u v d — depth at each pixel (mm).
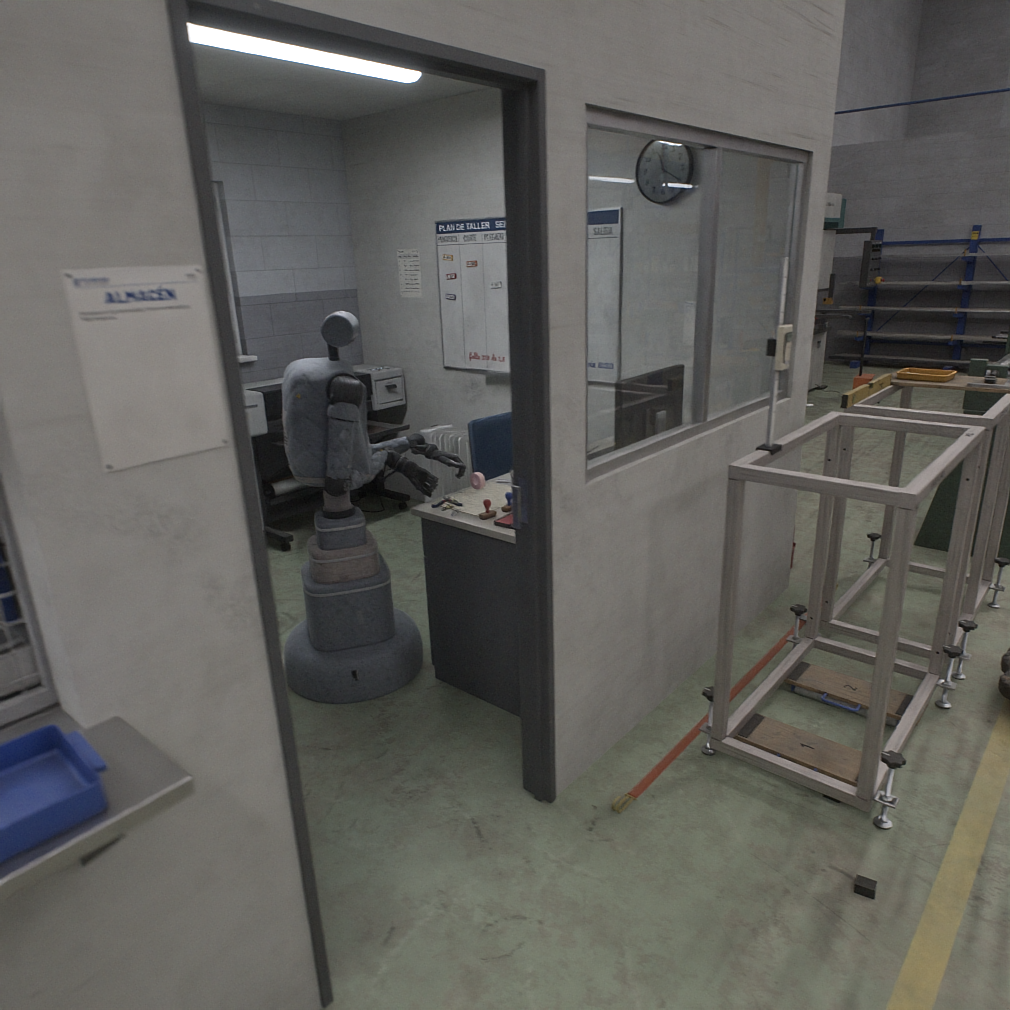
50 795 1045
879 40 11978
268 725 1475
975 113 13205
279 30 1253
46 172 1018
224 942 1492
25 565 1172
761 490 3263
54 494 1101
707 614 3061
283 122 4539
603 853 2162
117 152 1080
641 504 2464
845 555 4162
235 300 4570
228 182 4350
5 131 975
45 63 995
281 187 4608
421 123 4411
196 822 1391
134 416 1166
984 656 3112
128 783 1070
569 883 2063
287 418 2684
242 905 1509
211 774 1396
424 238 4640
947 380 3225
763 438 3169
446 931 1929
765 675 3028
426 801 2391
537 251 1836
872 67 11964
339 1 1302
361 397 2575
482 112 4111
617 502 2344
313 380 2616
